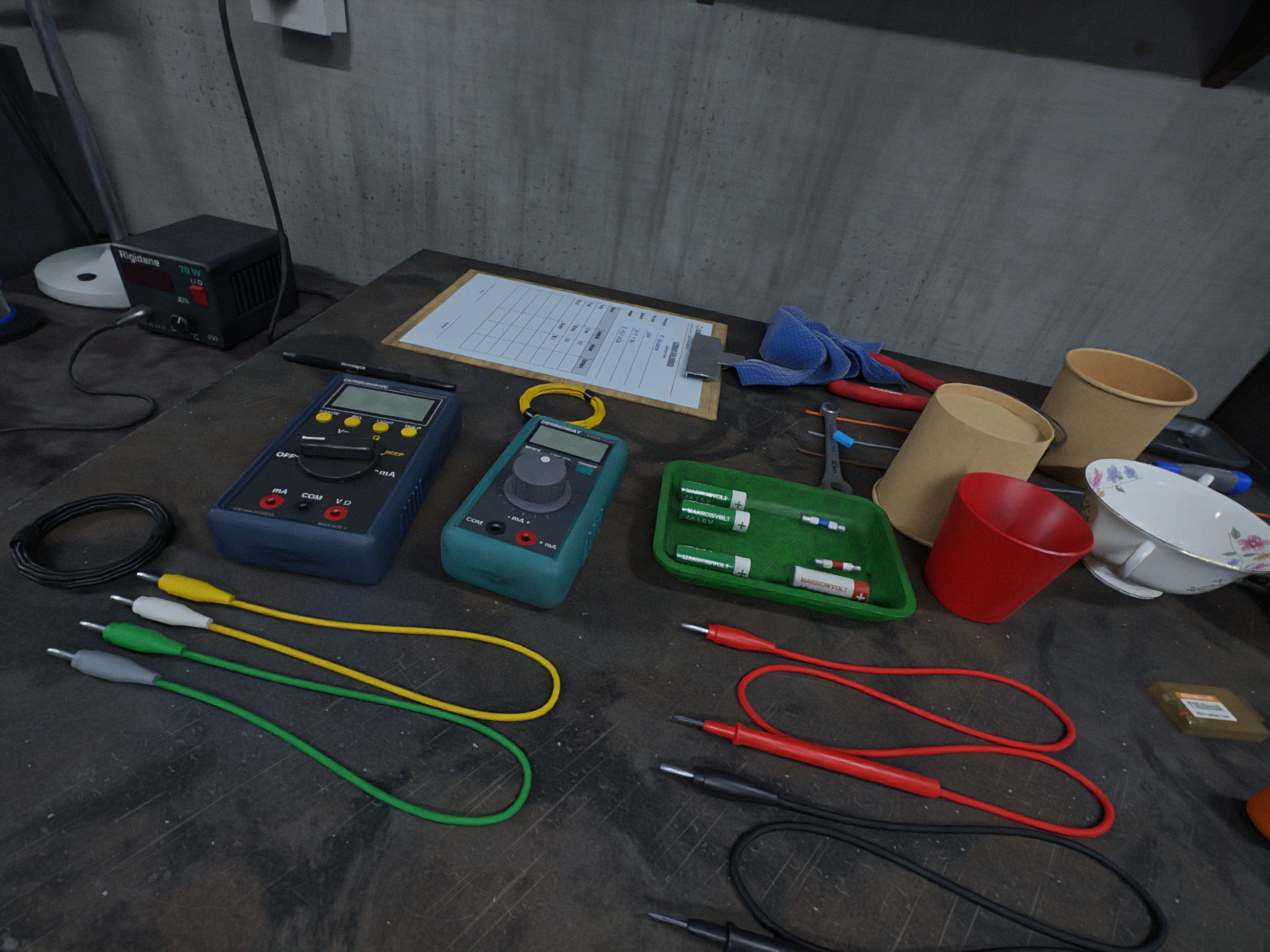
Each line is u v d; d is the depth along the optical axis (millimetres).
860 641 380
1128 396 503
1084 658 397
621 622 365
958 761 324
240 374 514
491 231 790
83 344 595
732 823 282
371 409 435
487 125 717
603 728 310
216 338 659
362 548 336
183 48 738
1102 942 267
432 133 735
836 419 601
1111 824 306
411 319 634
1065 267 681
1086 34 570
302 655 314
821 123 649
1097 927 271
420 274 739
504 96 696
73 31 754
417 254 790
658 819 279
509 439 496
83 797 253
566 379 579
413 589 362
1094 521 443
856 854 279
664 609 378
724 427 559
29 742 267
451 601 359
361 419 424
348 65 711
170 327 663
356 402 439
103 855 239
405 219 804
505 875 252
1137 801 322
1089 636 413
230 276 647
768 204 705
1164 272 666
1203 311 680
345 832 256
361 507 356
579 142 708
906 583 395
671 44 636
